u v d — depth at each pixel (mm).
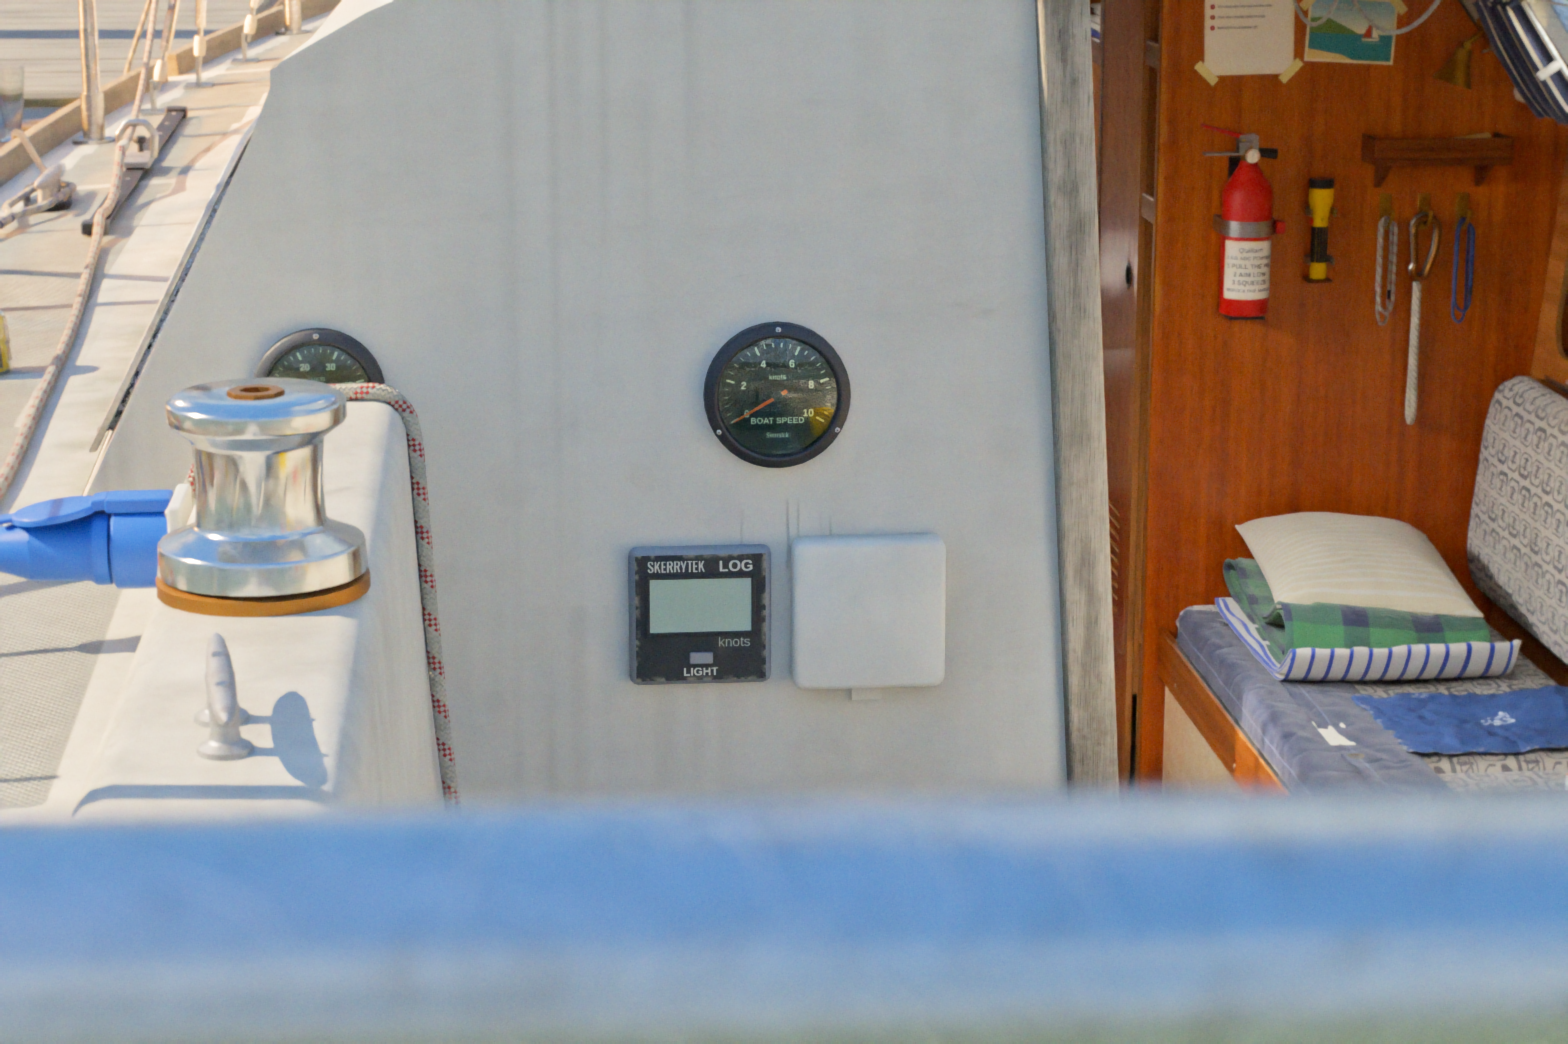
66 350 2951
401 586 2011
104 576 2099
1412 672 4684
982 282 2340
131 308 3171
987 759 2433
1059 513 2372
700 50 2278
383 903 188
